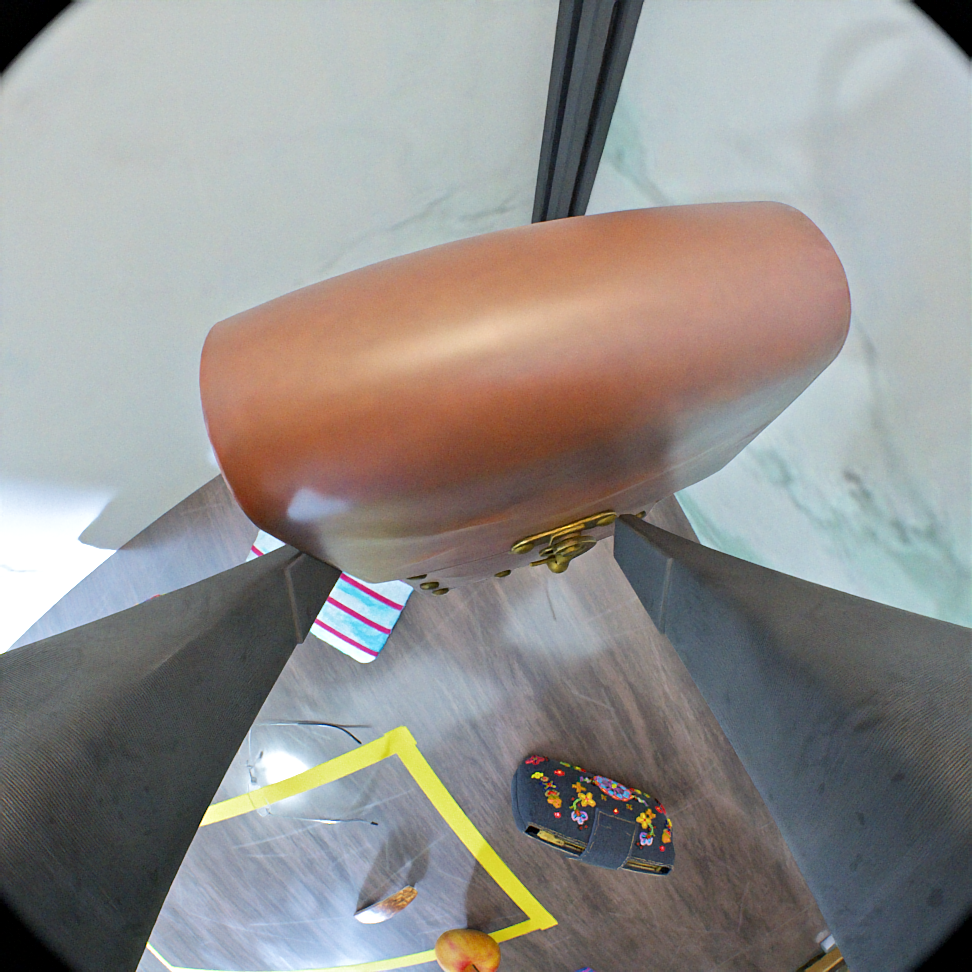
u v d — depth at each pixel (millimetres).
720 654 59
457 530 92
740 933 377
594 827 322
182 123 122
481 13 139
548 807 335
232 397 56
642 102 189
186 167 145
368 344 57
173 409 308
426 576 156
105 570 439
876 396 167
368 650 420
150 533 446
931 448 145
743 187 173
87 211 125
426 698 429
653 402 66
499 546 121
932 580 167
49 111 67
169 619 52
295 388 57
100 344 201
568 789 357
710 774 418
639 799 373
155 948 344
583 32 149
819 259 63
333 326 58
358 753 420
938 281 104
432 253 64
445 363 58
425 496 70
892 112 76
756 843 402
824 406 207
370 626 420
